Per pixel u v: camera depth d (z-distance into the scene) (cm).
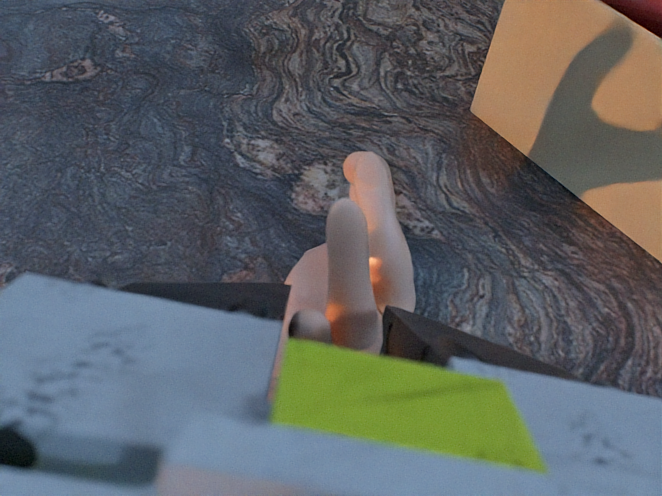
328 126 32.7
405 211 29.8
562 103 26.1
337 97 33.7
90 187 31.4
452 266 28.2
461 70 34.3
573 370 25.5
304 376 5.2
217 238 29.5
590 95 24.4
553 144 28.5
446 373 5.9
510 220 29.3
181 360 6.7
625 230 28.3
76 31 37.3
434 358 9.2
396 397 5.2
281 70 34.9
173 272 28.7
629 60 21.7
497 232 29.0
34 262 29.3
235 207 30.4
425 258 28.5
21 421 5.1
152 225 30.1
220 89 34.4
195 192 30.9
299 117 33.1
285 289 13.4
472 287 27.6
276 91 34.1
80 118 33.8
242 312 8.8
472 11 36.6
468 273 28.0
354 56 35.2
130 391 5.8
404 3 37.2
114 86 34.9
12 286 7.3
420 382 5.6
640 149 24.1
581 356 25.8
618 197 27.1
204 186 31.1
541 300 27.1
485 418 5.3
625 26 21.0
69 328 6.8
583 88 24.5
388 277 15.6
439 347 9.8
